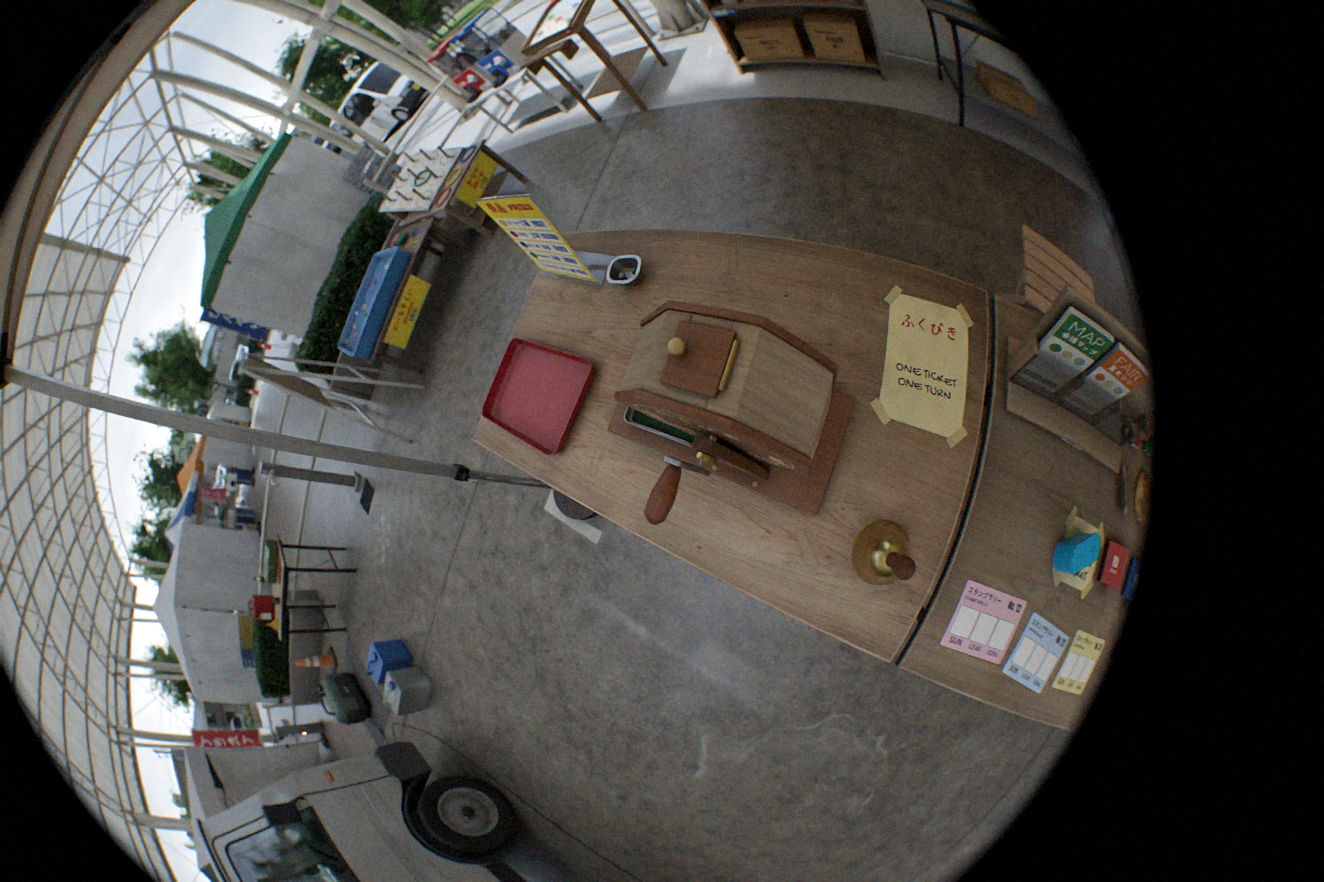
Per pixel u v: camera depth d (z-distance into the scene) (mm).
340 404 3060
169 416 454
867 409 414
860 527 395
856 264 436
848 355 441
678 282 654
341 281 2733
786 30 810
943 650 254
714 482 554
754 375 270
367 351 2268
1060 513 144
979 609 230
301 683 3287
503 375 906
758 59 1122
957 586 269
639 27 1376
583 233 841
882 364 403
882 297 406
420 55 2782
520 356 889
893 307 392
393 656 2065
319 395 2233
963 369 307
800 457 276
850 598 381
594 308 775
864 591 370
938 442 332
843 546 406
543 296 885
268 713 2985
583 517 1464
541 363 839
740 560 502
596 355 749
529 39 1379
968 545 271
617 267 729
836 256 460
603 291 767
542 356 841
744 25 954
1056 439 166
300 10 1337
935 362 342
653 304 683
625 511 645
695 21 1503
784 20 791
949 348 325
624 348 709
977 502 273
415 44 2604
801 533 452
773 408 273
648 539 607
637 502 634
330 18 1644
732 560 510
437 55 1774
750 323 272
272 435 644
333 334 2852
